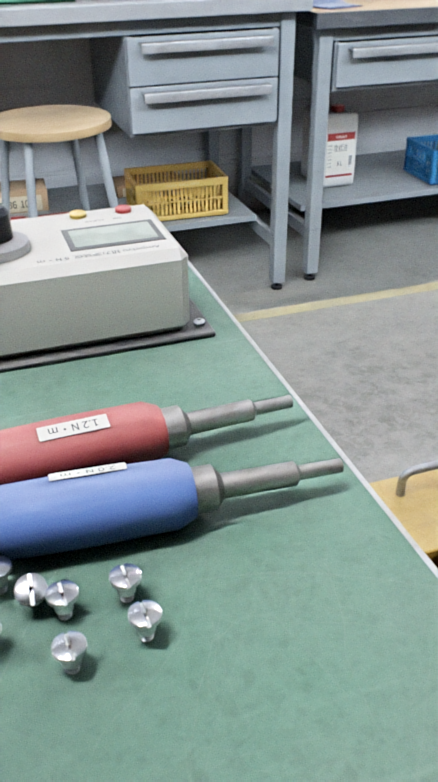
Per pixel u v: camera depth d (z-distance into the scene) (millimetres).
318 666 291
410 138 2792
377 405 1897
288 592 322
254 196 2864
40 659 295
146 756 261
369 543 347
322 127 2274
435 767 256
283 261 2427
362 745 263
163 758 260
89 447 368
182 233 2914
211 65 2037
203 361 487
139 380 468
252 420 410
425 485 879
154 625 292
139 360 489
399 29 2209
